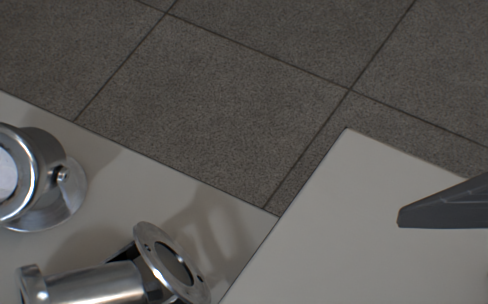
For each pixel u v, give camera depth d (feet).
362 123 6.177
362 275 2.523
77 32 6.527
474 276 2.515
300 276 2.526
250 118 6.212
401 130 6.149
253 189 5.997
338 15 6.536
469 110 6.200
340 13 6.543
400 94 6.262
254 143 6.134
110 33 6.517
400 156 2.669
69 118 6.244
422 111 6.204
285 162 6.072
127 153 3.327
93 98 6.304
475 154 6.064
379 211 2.600
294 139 6.140
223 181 6.026
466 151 6.075
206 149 6.124
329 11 6.552
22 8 6.623
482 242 2.554
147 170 3.297
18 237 3.203
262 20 6.533
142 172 3.295
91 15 6.584
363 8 6.556
